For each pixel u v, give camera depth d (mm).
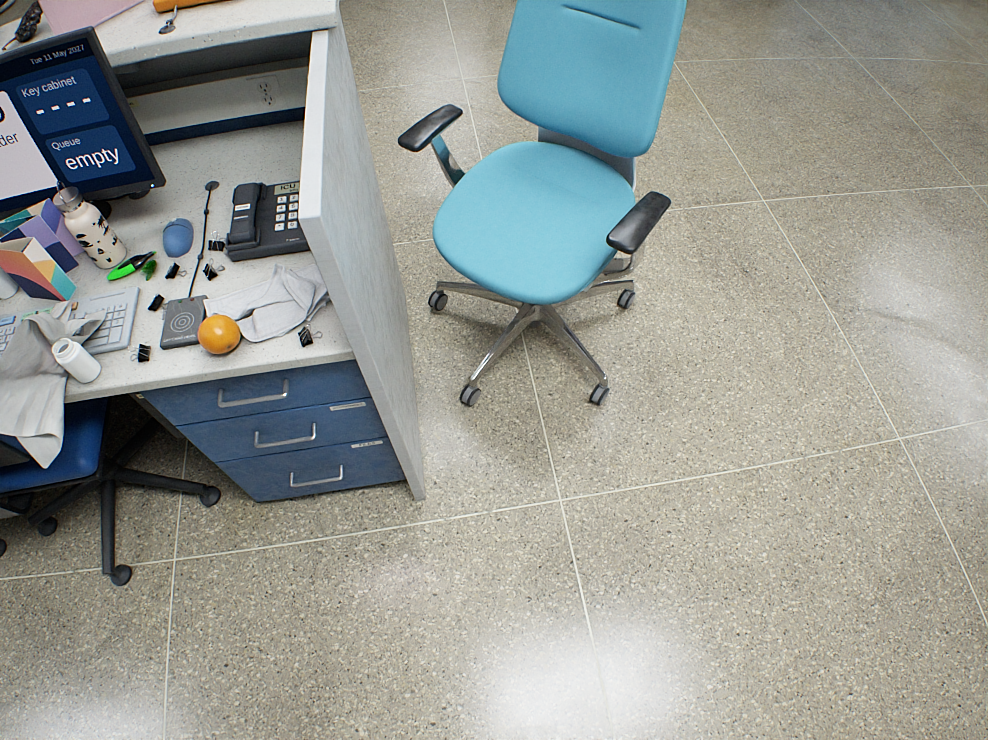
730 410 1768
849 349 1887
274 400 1137
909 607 1440
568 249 1405
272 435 1256
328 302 1056
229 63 1209
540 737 1309
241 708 1338
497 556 1539
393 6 3209
